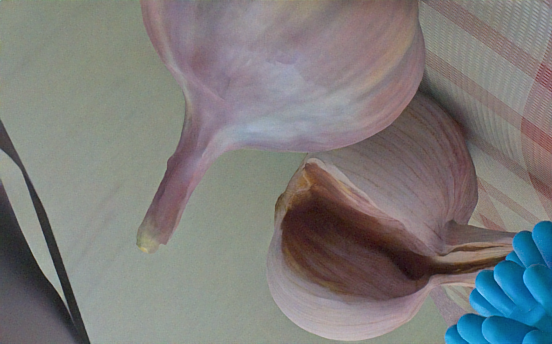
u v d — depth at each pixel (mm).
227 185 485
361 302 256
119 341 486
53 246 61
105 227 438
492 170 289
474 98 254
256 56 198
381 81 202
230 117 213
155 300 490
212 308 528
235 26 197
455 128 265
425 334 745
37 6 356
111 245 447
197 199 474
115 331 479
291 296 261
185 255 489
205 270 506
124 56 397
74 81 385
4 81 362
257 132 214
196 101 216
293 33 196
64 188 409
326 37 195
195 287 508
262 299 558
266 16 195
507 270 170
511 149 264
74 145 401
